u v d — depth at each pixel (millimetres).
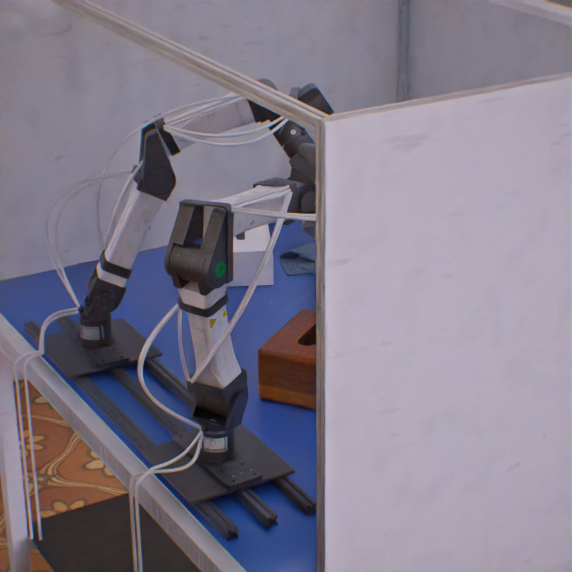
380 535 2009
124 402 2730
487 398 2020
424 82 3570
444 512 2058
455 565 2105
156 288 3221
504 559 2159
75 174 3278
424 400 1960
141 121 3312
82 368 2804
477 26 3328
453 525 2075
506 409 2052
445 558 2092
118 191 3347
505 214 1920
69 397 2758
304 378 2667
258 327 3028
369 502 1979
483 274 1935
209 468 2433
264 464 2463
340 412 1895
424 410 1966
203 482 2411
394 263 1853
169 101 3329
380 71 3597
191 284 2323
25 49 3112
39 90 3161
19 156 3190
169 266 2305
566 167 1946
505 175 1896
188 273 2284
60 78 3180
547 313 2022
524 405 2062
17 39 3095
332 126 1733
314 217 2284
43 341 2855
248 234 3284
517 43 3214
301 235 3505
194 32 3301
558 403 2100
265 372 2700
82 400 2746
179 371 2846
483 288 1943
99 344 2864
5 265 3269
